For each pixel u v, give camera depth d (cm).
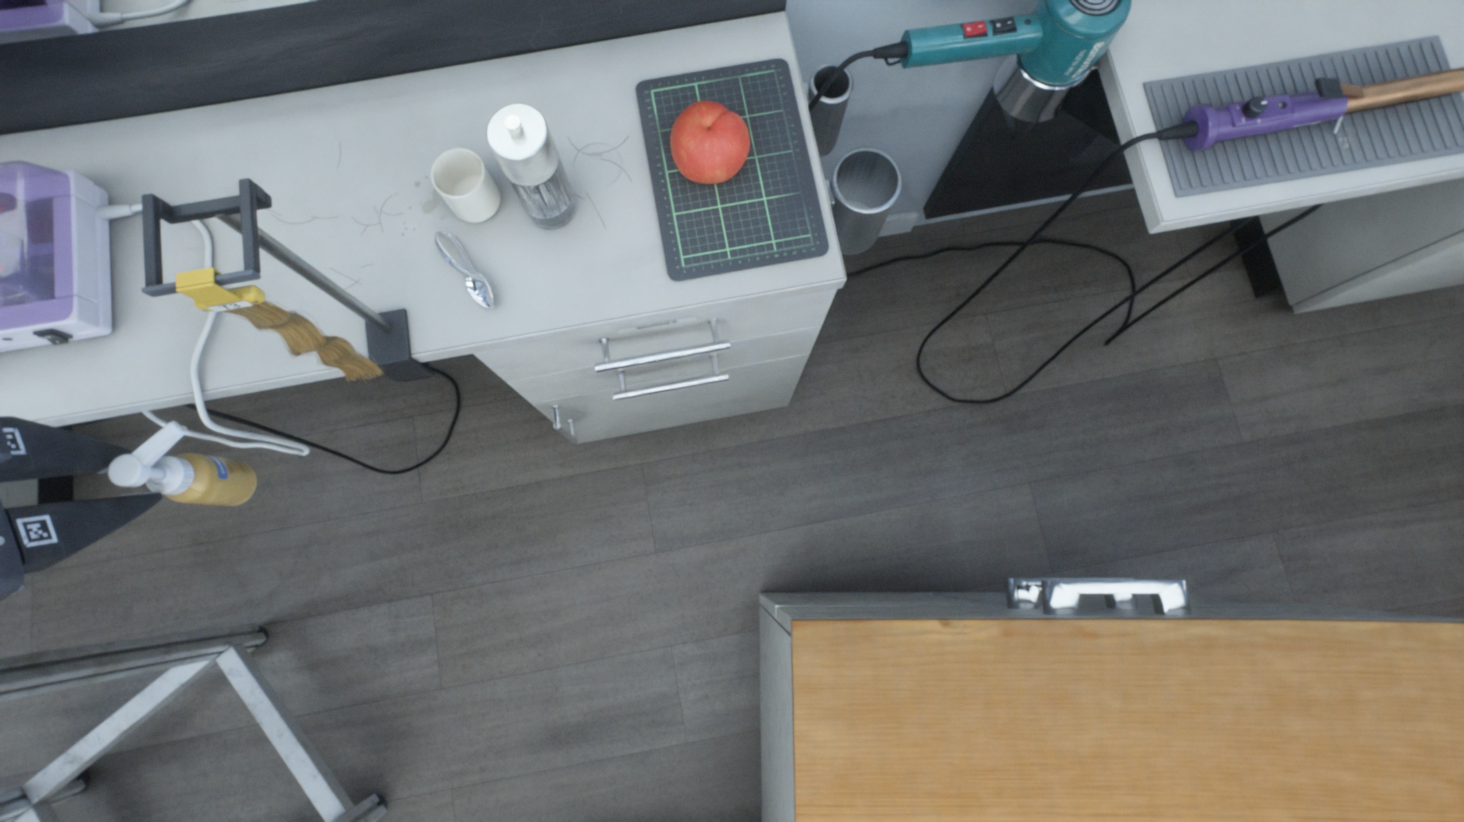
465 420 174.3
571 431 139.5
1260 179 92.2
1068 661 88.8
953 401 174.7
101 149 94.0
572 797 158.5
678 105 94.4
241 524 169.9
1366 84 94.4
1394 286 158.8
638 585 166.9
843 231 100.4
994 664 88.7
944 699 88.0
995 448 172.5
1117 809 85.7
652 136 93.6
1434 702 87.8
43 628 165.8
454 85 95.5
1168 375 175.6
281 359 88.6
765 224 91.3
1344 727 87.3
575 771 159.5
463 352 90.6
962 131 142.8
